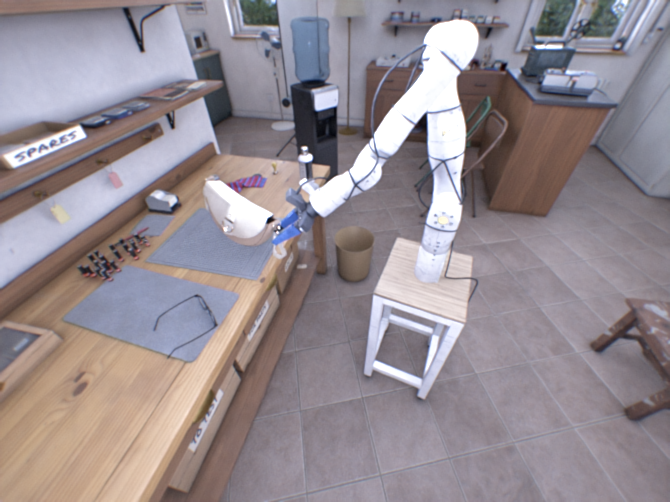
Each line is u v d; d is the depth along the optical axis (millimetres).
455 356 1537
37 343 712
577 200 2648
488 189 2628
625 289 1869
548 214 2489
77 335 780
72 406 647
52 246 930
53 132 836
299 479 1156
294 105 2270
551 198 2346
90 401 655
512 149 2180
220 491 1001
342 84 3793
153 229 1122
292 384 1434
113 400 656
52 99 869
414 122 668
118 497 531
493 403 1363
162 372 704
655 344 1197
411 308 973
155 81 1201
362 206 2597
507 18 2993
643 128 2863
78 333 785
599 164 3179
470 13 3036
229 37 3743
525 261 2065
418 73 3123
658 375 1457
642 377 1449
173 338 767
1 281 820
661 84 2726
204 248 1035
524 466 1183
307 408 1353
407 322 1538
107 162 1000
